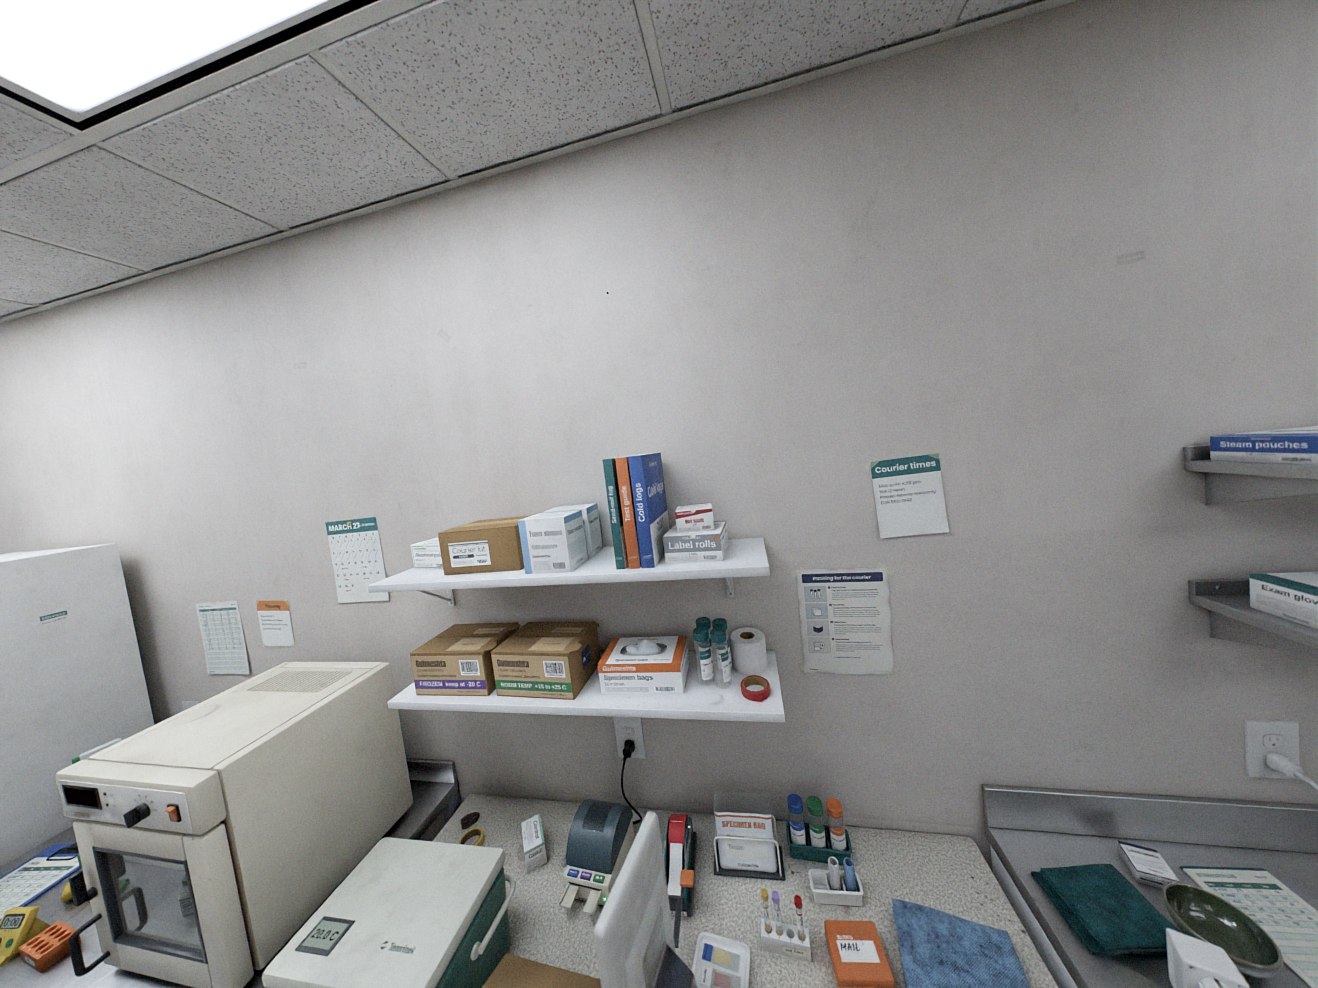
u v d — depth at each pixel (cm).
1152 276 76.5
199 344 128.7
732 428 95.5
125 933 80.2
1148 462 79.1
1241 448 70.0
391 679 110.1
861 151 84.9
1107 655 83.4
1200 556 78.7
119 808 75.2
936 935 72.0
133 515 142.1
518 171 101.2
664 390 98.2
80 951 76.9
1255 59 70.9
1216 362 75.6
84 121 78.0
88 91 71.7
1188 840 81.8
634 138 94.5
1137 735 83.5
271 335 122.3
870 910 79.9
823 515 92.9
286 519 127.3
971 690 89.4
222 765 75.4
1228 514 77.2
